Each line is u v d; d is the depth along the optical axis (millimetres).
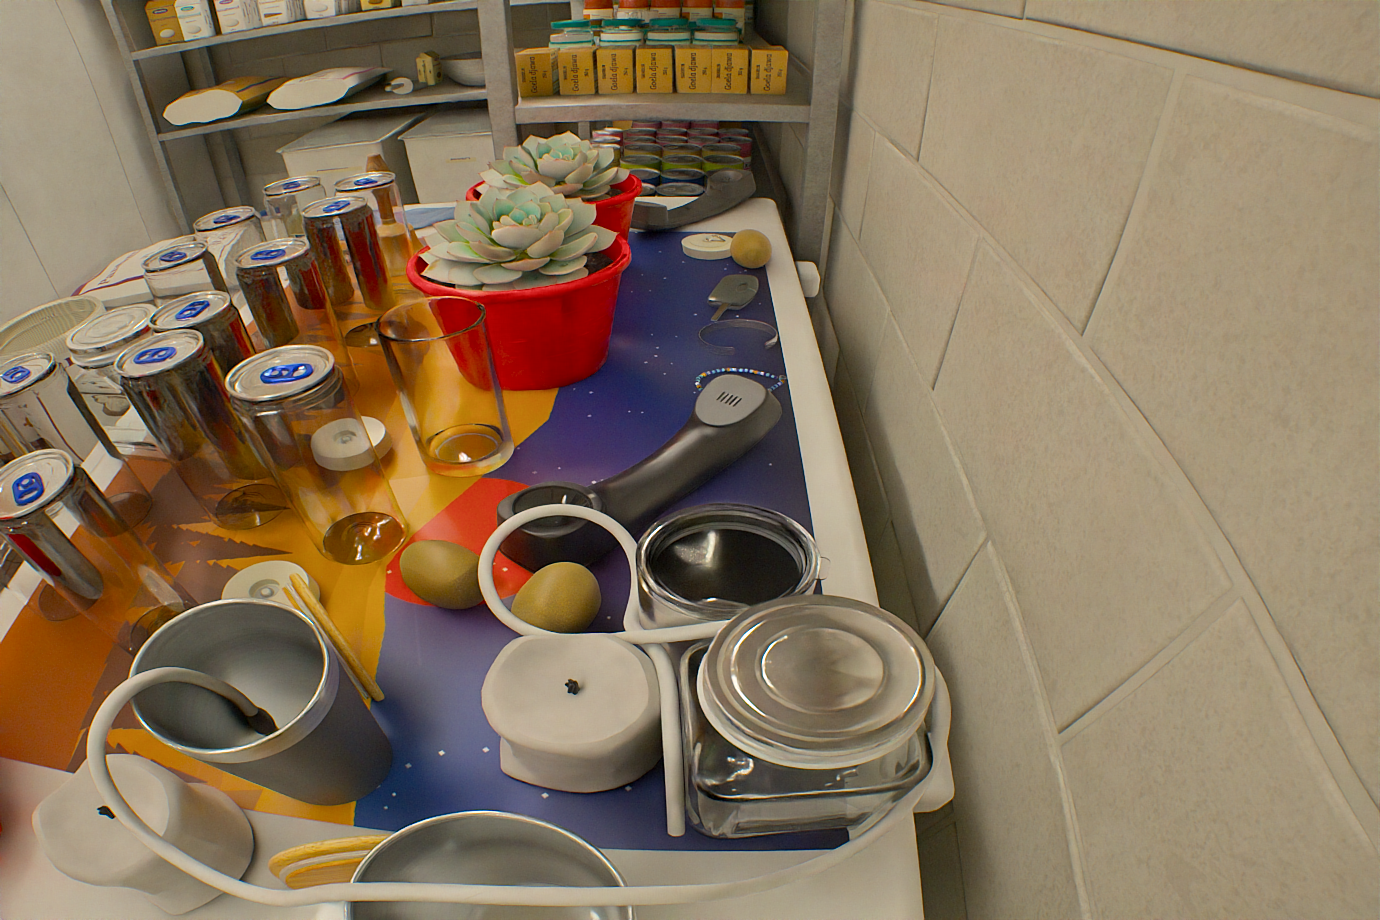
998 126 472
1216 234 260
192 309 423
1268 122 213
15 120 1597
